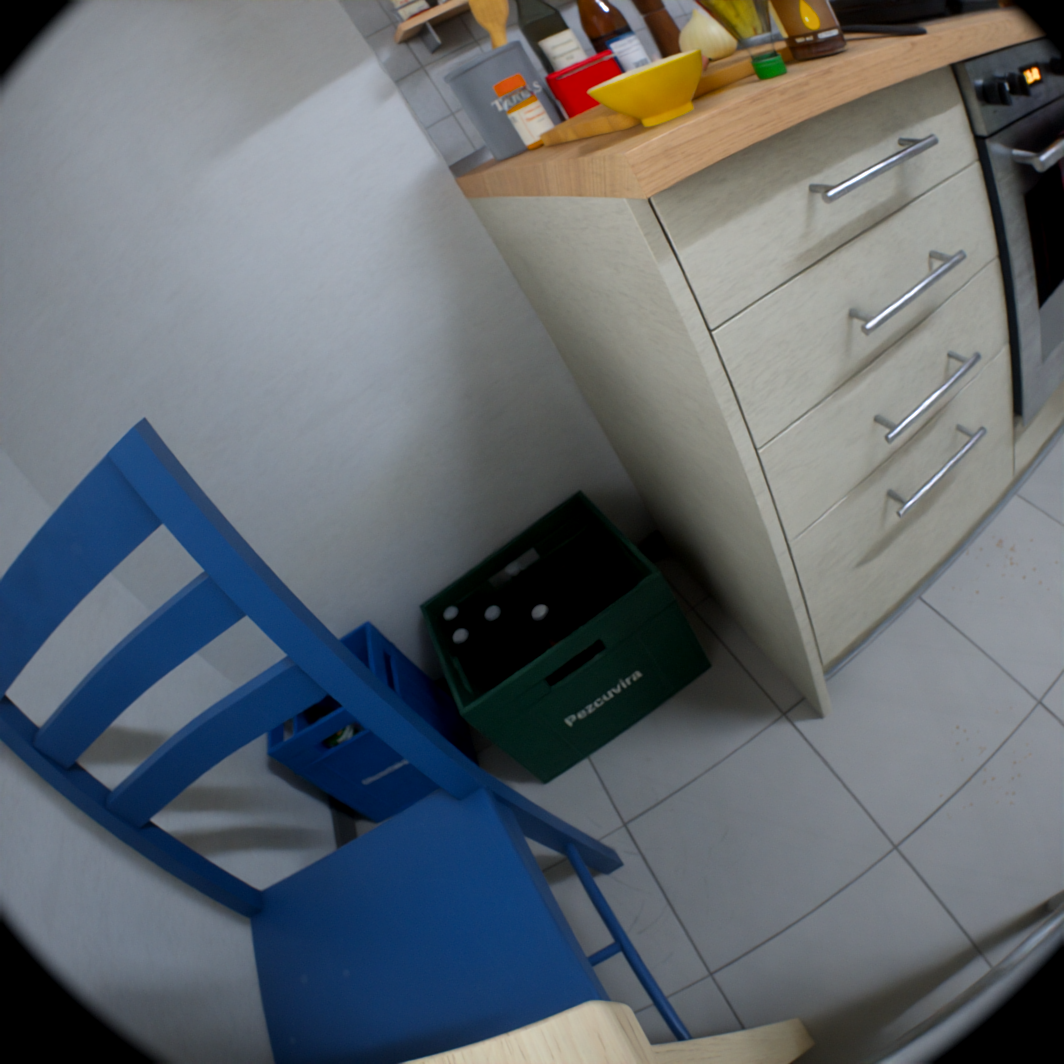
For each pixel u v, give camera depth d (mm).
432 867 570
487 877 536
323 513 1101
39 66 535
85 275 759
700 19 564
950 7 595
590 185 489
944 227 568
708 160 417
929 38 407
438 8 691
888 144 497
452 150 885
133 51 610
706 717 1051
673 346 580
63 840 512
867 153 495
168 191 759
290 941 552
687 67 393
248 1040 510
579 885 912
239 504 1036
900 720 842
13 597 413
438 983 456
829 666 970
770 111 410
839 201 511
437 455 1128
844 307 568
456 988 445
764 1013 596
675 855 878
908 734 816
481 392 1103
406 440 1096
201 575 473
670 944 758
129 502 426
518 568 1185
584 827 998
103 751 704
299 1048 424
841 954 612
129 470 409
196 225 804
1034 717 690
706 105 433
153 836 532
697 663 1104
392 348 1014
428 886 553
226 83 709
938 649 886
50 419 831
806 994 590
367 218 901
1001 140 513
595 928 835
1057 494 917
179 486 428
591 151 469
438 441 1117
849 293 563
